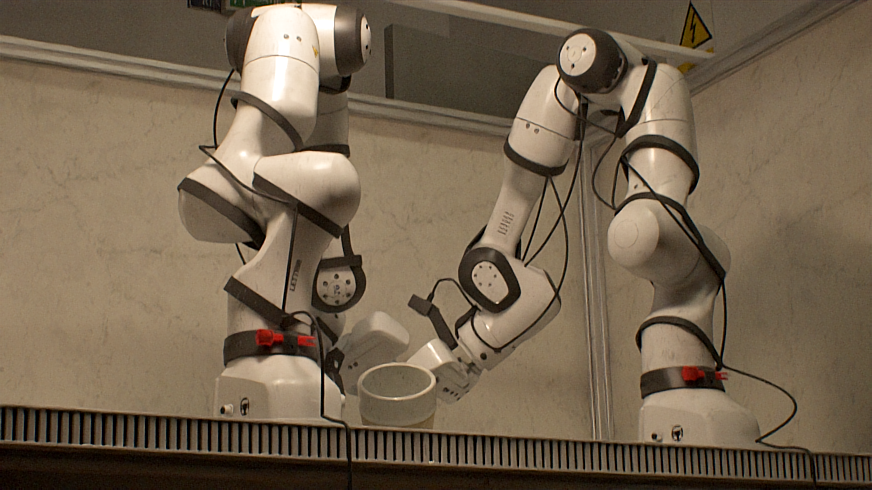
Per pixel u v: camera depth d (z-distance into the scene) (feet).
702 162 11.150
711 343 7.668
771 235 10.396
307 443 5.986
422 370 7.246
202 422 5.804
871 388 9.415
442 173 11.786
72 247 10.251
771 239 10.392
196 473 5.879
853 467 7.273
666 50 10.836
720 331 10.771
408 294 11.377
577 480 6.711
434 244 11.592
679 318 7.621
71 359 10.055
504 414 11.504
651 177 7.821
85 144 10.479
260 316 6.573
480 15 10.194
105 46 15.462
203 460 5.932
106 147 10.546
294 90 6.982
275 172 6.728
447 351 8.443
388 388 7.333
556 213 12.197
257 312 6.573
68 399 9.978
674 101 7.954
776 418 10.158
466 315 8.679
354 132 11.510
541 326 8.558
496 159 12.056
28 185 10.215
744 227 10.657
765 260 10.424
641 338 7.771
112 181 10.505
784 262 10.251
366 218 11.372
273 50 7.059
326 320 8.341
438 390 8.669
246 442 5.866
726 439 7.229
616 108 8.363
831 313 9.800
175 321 10.465
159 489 7.118
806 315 10.006
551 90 8.401
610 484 6.756
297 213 6.628
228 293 6.724
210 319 10.589
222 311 10.646
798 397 9.991
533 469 6.432
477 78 12.939
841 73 9.942
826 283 9.870
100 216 10.400
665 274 7.709
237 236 6.853
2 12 15.026
